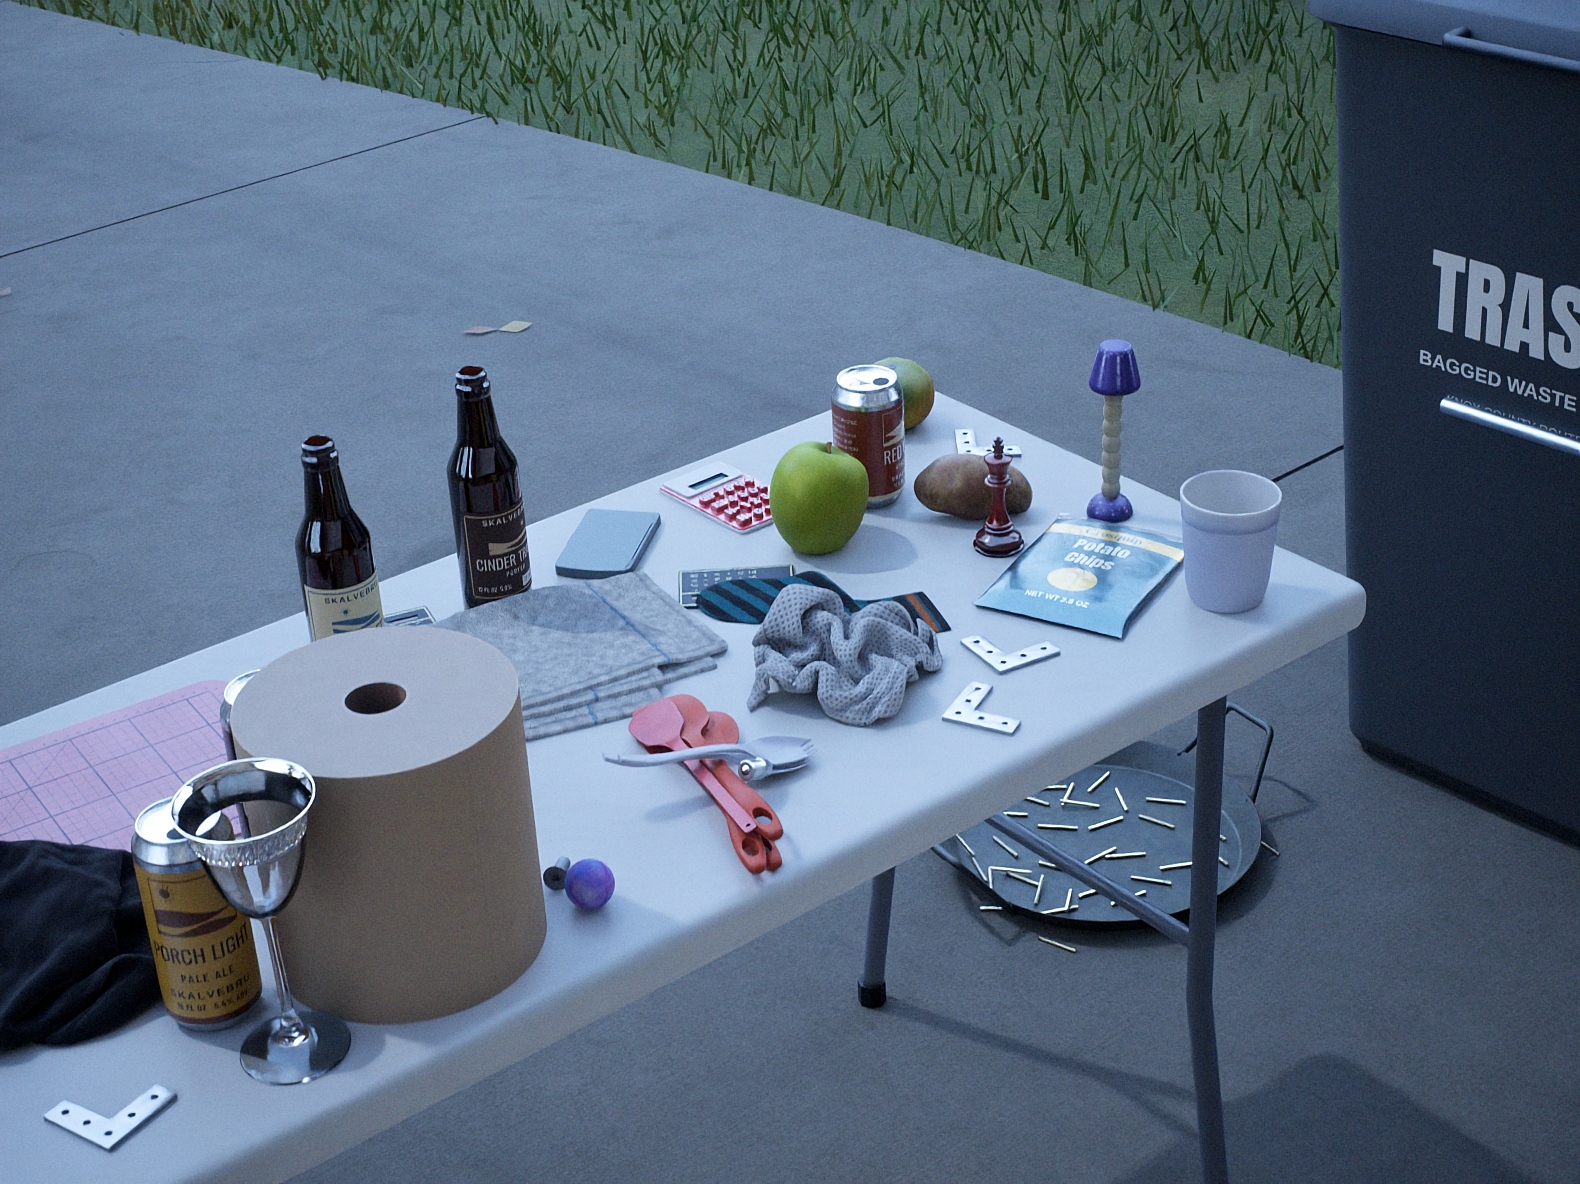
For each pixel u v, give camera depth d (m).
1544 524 2.831
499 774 1.617
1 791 1.925
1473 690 3.018
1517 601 2.908
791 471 2.168
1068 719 1.949
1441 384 2.855
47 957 1.698
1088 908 2.951
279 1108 1.586
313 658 1.690
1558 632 2.883
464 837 1.607
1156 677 1.998
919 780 1.883
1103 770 3.206
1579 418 2.733
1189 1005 2.327
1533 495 2.825
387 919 1.612
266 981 1.703
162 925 1.609
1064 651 2.041
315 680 1.664
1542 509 2.824
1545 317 2.710
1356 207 2.839
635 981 1.718
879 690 1.955
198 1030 1.655
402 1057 1.625
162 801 1.623
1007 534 2.189
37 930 1.714
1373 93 2.753
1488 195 2.698
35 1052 1.647
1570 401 2.733
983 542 2.190
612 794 1.886
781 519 2.183
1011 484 2.170
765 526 2.261
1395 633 3.074
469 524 2.065
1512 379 2.778
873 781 1.885
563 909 1.760
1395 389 2.909
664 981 1.740
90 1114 1.583
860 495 2.174
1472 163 2.695
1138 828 3.090
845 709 1.956
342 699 1.642
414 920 1.616
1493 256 2.727
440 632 1.714
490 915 1.648
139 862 1.592
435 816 1.586
